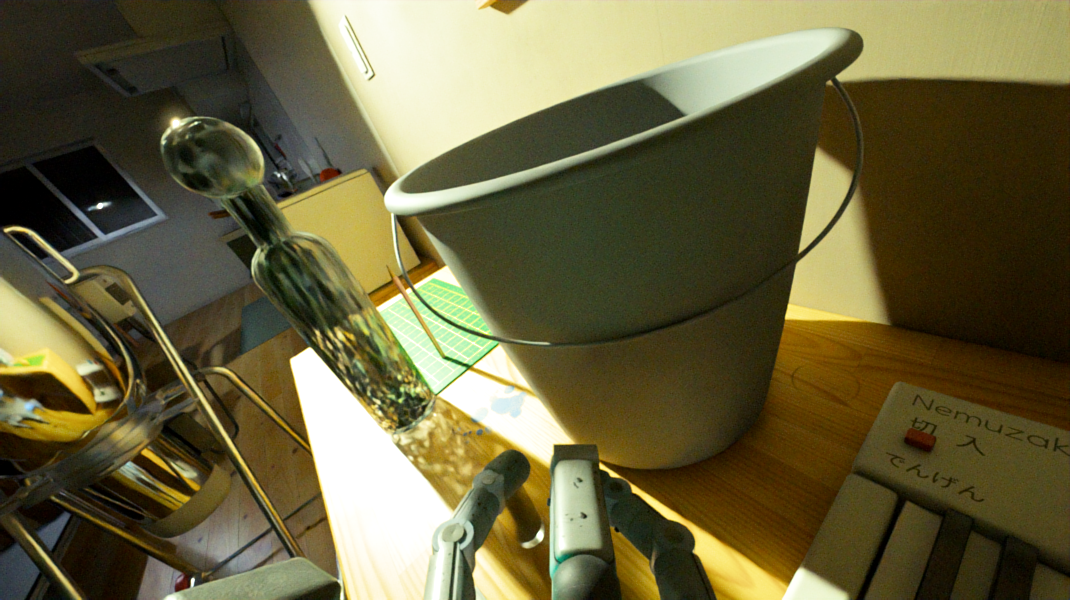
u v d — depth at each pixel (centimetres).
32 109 350.8
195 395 92.8
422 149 93.4
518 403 42.2
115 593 131.8
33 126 353.4
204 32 174.9
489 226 17.5
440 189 31.1
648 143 13.1
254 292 434.9
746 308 20.5
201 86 230.8
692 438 26.8
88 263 394.9
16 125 347.6
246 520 140.4
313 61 118.4
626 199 15.3
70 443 74.5
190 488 93.4
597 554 10.1
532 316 20.9
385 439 44.4
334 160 177.9
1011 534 17.5
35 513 168.4
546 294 19.2
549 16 44.1
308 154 220.5
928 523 19.3
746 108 13.1
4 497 80.5
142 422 87.6
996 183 25.3
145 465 86.6
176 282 440.2
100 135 379.2
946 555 17.4
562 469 13.3
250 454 174.2
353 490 39.4
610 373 22.2
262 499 93.1
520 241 17.4
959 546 17.5
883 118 27.6
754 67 27.0
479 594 26.8
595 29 40.7
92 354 76.6
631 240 16.4
